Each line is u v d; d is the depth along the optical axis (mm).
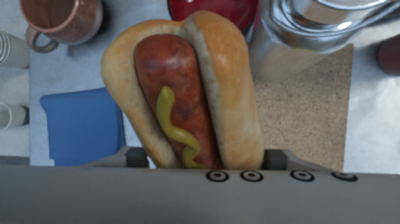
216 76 74
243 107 89
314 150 325
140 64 75
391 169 314
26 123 554
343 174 83
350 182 79
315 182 79
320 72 321
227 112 84
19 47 488
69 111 378
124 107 87
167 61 72
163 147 109
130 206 66
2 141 581
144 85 80
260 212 64
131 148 135
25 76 564
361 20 144
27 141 569
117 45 79
